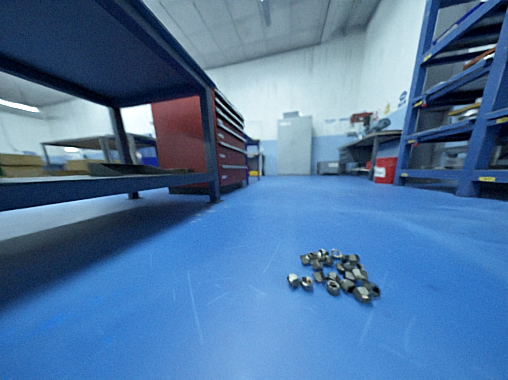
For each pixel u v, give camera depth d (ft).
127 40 1.628
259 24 9.817
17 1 1.239
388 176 5.223
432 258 0.983
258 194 3.696
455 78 2.966
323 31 10.425
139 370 0.460
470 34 3.174
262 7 8.793
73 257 1.091
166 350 0.510
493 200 2.530
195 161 3.566
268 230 1.495
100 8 1.306
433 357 0.475
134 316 0.633
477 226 1.477
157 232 1.508
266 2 8.295
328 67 11.657
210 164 2.674
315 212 2.072
